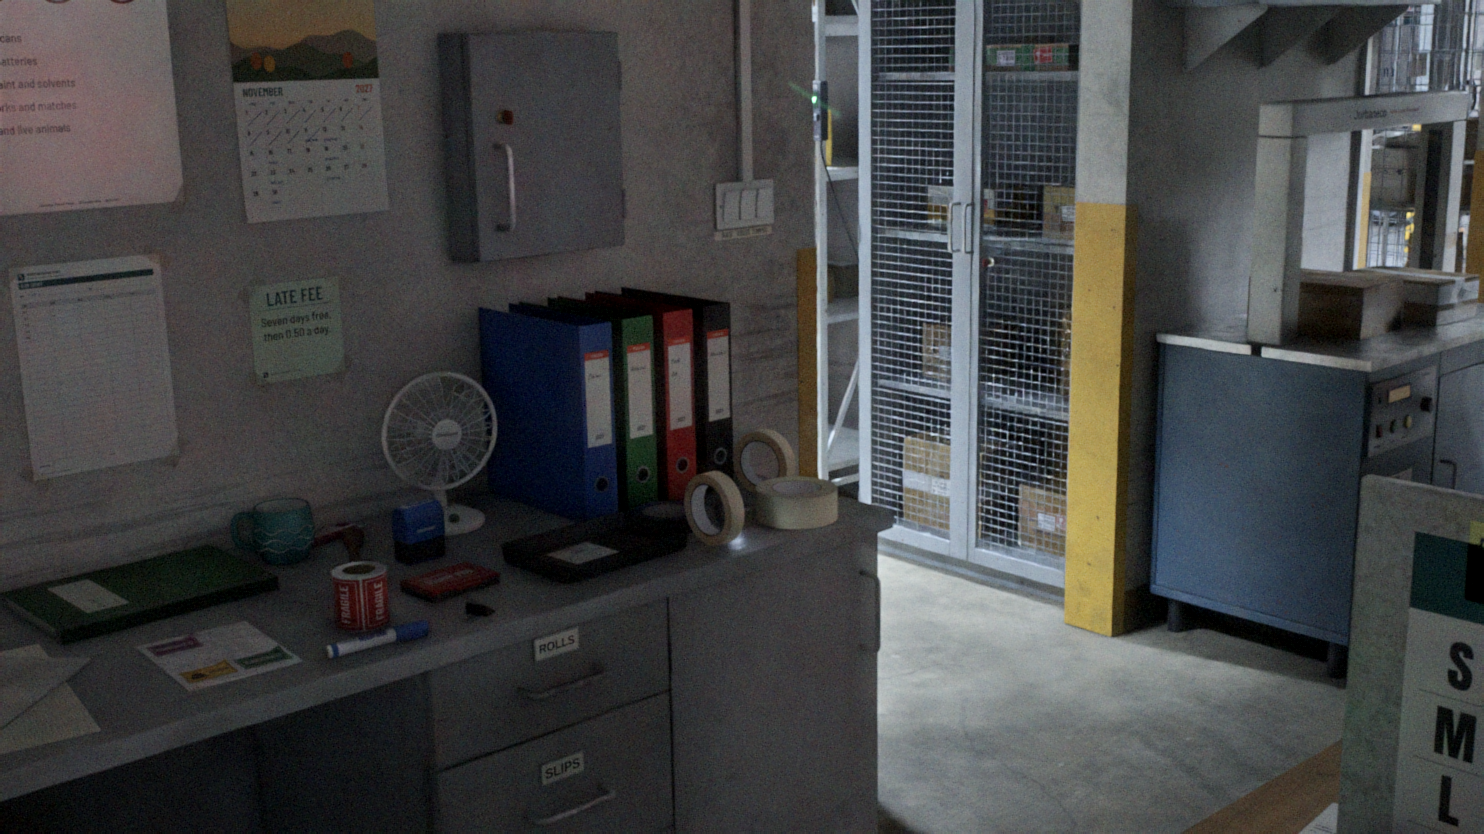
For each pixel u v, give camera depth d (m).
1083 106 3.952
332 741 2.331
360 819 2.305
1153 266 4.028
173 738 1.845
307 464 2.552
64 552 2.315
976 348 4.433
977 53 4.265
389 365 2.623
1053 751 3.502
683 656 2.402
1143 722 3.640
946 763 3.454
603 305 2.716
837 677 2.640
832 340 5.611
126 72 2.268
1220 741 3.535
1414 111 4.077
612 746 2.335
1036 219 4.686
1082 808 3.241
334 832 2.376
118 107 2.268
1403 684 0.927
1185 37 3.964
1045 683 3.871
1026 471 4.836
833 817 2.687
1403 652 0.924
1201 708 3.710
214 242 2.394
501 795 2.213
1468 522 0.883
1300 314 3.959
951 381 4.752
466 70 2.545
